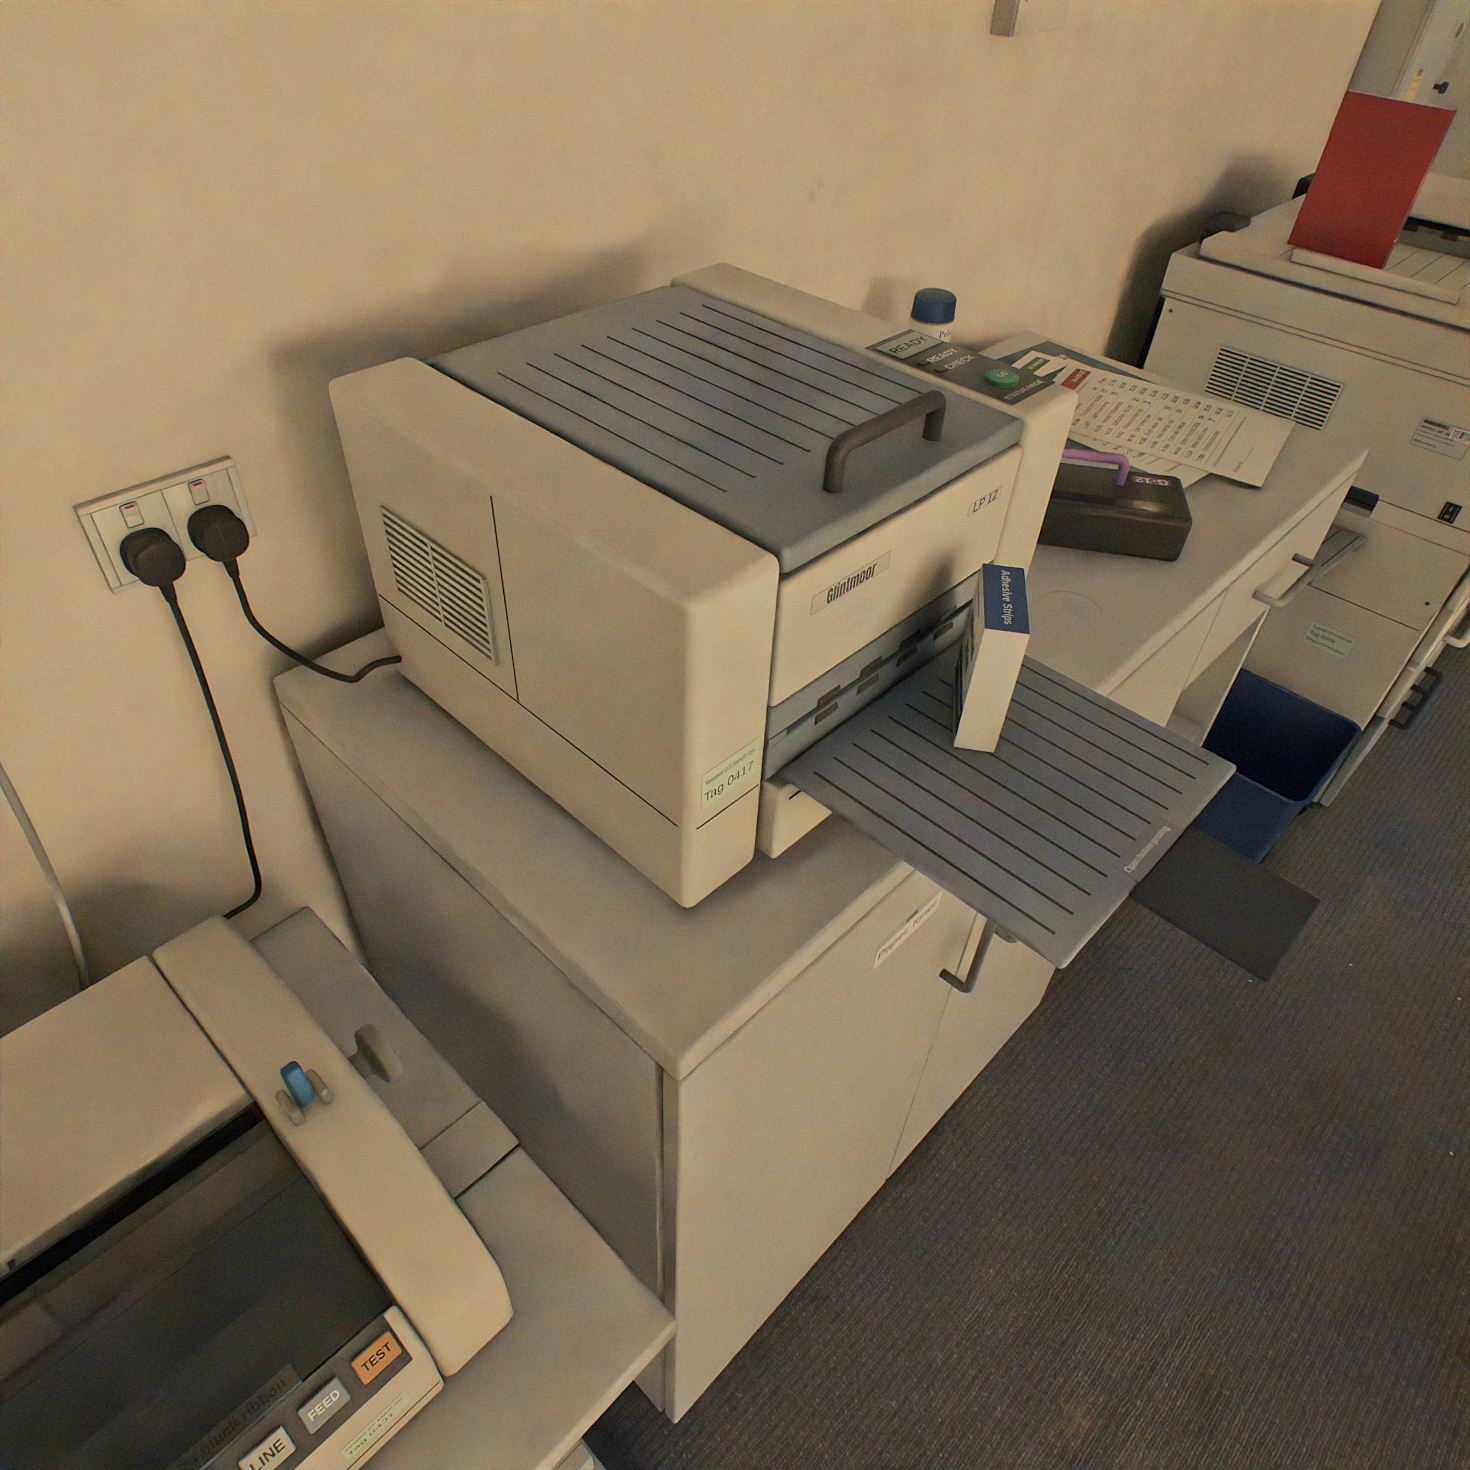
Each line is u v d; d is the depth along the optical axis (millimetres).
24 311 634
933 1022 1086
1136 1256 1400
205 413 744
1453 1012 1712
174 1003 735
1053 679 740
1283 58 1770
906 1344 1308
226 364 738
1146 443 1220
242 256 709
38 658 746
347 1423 595
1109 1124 1540
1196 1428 1252
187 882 947
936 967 968
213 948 771
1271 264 1567
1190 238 1868
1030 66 1256
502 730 747
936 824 628
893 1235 1408
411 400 660
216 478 766
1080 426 1248
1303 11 1734
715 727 578
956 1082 1402
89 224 635
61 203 620
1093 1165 1492
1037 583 1003
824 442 640
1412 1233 1437
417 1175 658
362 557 906
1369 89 2029
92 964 916
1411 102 1425
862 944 757
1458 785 2126
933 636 740
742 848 685
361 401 661
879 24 1037
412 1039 874
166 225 666
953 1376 1283
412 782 768
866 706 716
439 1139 810
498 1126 820
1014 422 673
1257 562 1111
